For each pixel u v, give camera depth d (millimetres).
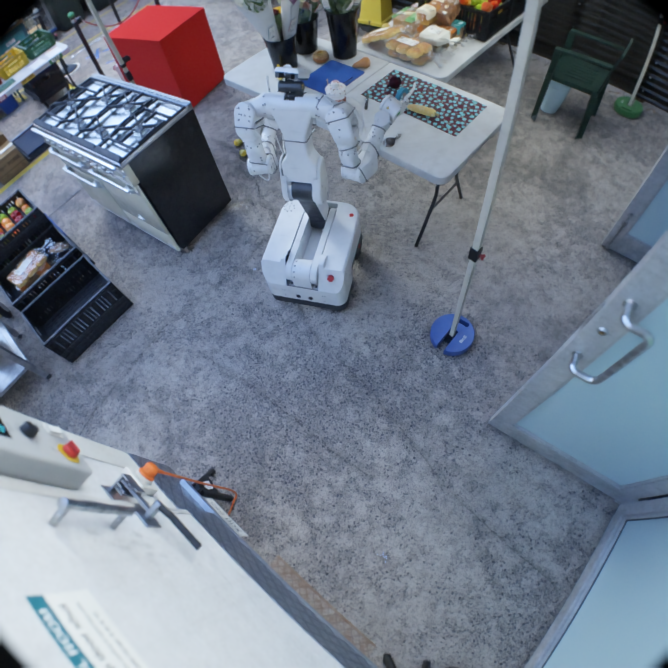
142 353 2548
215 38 4310
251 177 3170
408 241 2763
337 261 2272
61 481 841
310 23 2431
